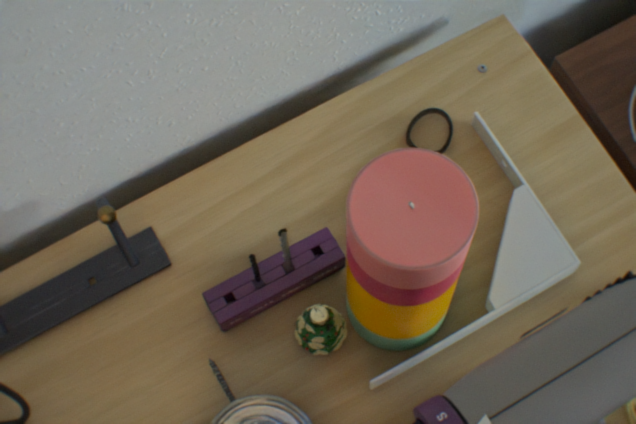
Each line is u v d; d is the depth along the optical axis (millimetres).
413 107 842
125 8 639
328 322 730
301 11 755
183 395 764
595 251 794
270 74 815
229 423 722
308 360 771
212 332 781
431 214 596
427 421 518
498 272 768
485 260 794
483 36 865
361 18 811
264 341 777
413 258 586
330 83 884
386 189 602
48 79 660
